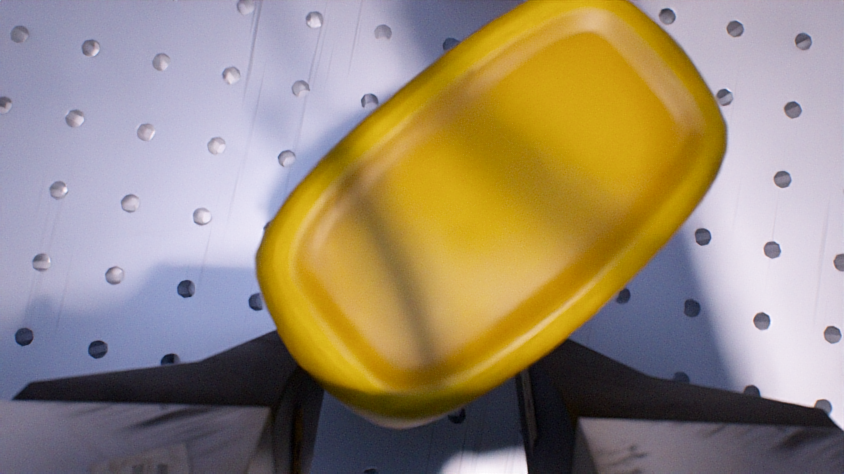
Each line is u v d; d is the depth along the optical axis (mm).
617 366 113
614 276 86
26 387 95
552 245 87
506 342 85
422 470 226
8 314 226
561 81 89
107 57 233
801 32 240
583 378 106
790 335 232
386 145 87
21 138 230
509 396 228
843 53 240
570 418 92
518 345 85
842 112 239
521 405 133
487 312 86
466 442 227
